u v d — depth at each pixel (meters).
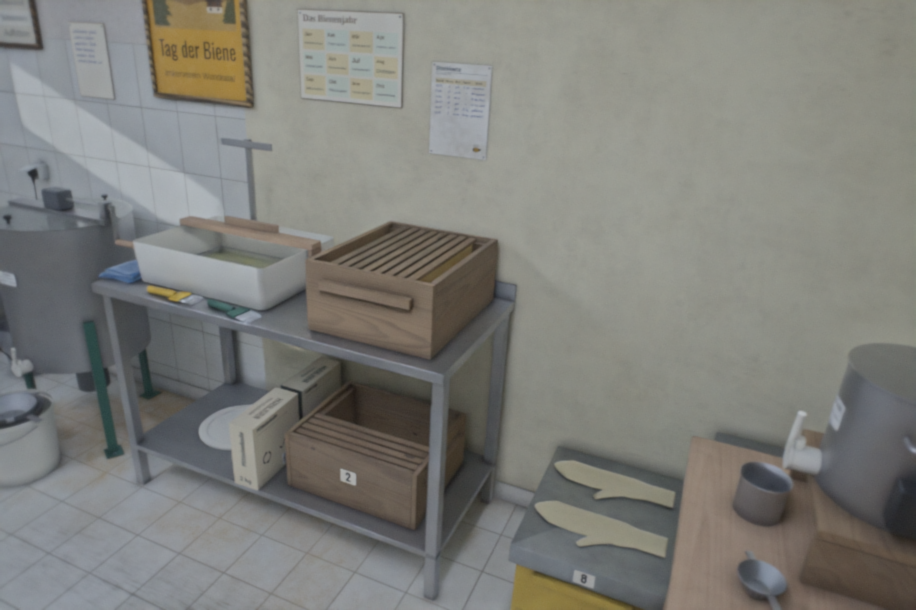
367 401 2.525
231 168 2.549
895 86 1.603
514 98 2.000
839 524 1.061
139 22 2.482
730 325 1.975
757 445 2.028
